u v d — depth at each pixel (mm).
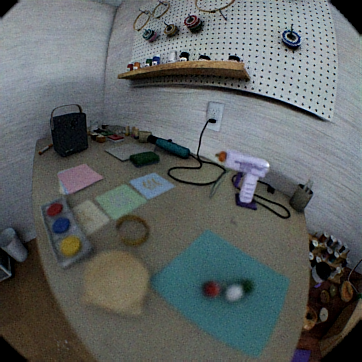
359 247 161
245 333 84
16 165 604
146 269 174
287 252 198
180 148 531
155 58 465
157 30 447
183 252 205
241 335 83
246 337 79
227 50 336
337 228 264
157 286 151
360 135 146
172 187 368
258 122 411
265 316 100
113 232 222
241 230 256
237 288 133
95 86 904
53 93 657
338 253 218
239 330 90
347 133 188
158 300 134
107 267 149
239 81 367
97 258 156
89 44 640
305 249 195
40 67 461
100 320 92
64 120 398
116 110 937
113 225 235
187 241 228
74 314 86
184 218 277
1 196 517
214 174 463
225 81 397
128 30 585
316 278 174
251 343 68
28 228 783
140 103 751
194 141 615
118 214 260
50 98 657
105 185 338
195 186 385
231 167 300
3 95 323
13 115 461
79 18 414
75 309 93
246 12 206
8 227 587
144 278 146
